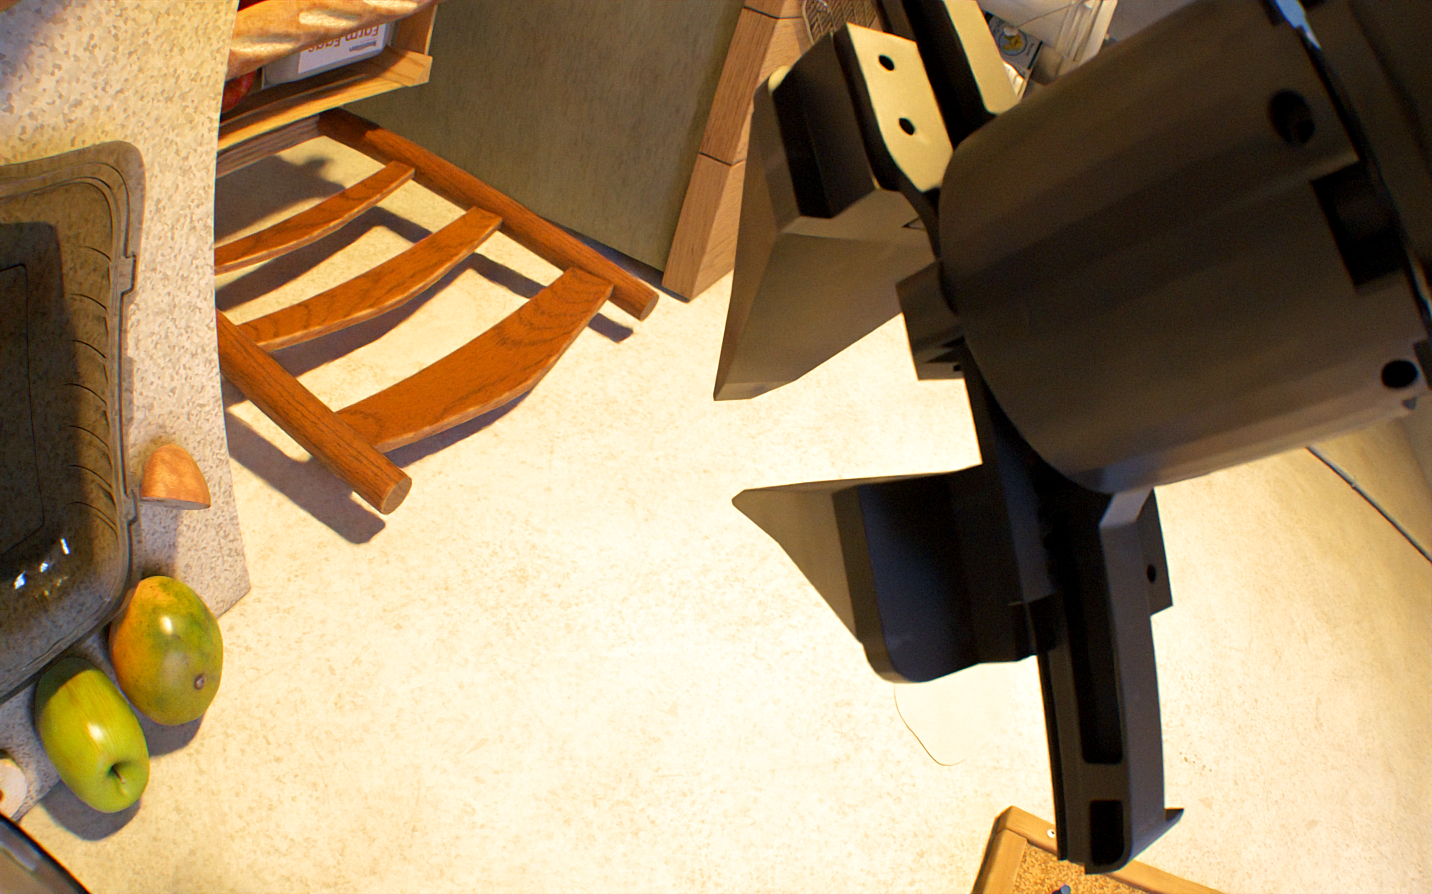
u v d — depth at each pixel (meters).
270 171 0.875
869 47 0.117
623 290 0.747
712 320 0.853
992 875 0.439
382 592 0.499
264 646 0.440
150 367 0.308
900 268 0.147
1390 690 0.709
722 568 0.598
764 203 0.129
